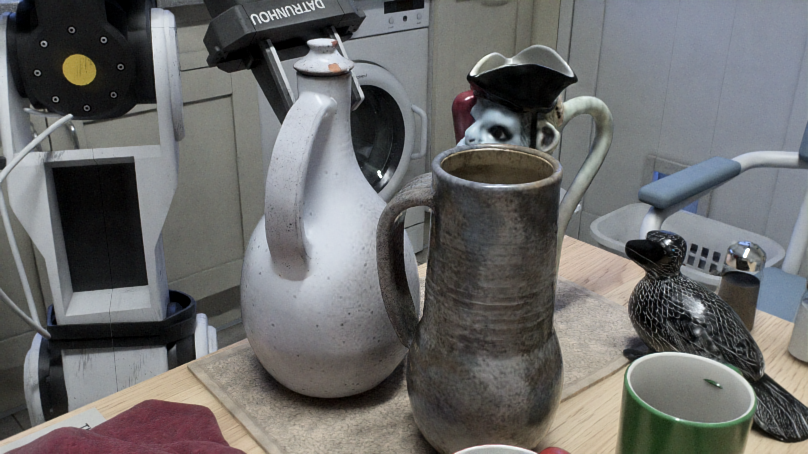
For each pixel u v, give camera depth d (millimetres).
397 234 543
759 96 2089
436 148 2420
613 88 2408
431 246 512
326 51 558
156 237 801
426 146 2300
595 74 2431
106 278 855
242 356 692
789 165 1037
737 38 2090
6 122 758
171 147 792
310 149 545
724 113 2172
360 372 605
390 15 2167
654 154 2366
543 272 497
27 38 766
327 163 579
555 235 500
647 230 921
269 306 585
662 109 2307
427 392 528
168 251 1900
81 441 497
